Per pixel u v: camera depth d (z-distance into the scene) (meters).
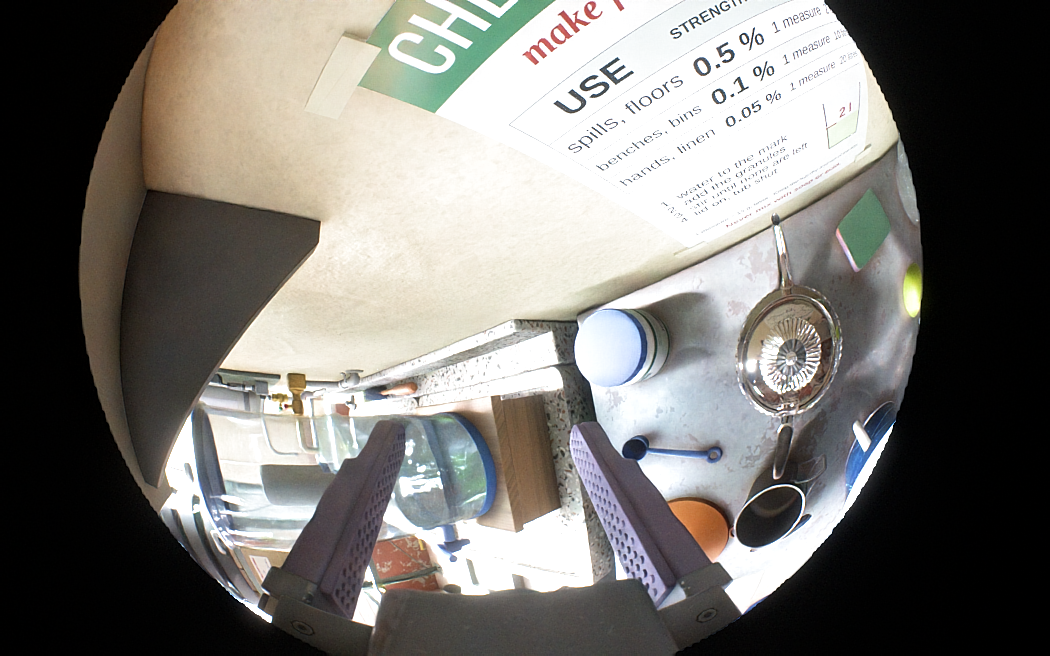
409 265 0.312
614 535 0.076
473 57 0.125
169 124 0.095
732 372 0.371
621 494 0.084
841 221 0.246
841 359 0.243
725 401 0.369
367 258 0.285
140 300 0.105
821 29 0.071
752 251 0.373
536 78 0.141
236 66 0.092
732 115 0.166
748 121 0.170
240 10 0.067
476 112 0.156
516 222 0.272
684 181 0.238
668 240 0.354
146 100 0.069
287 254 0.192
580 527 0.464
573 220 0.283
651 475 0.422
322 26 0.094
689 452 0.376
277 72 0.106
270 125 0.132
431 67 0.126
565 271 0.390
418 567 1.970
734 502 0.307
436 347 0.672
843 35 0.055
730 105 0.158
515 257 0.333
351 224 0.233
